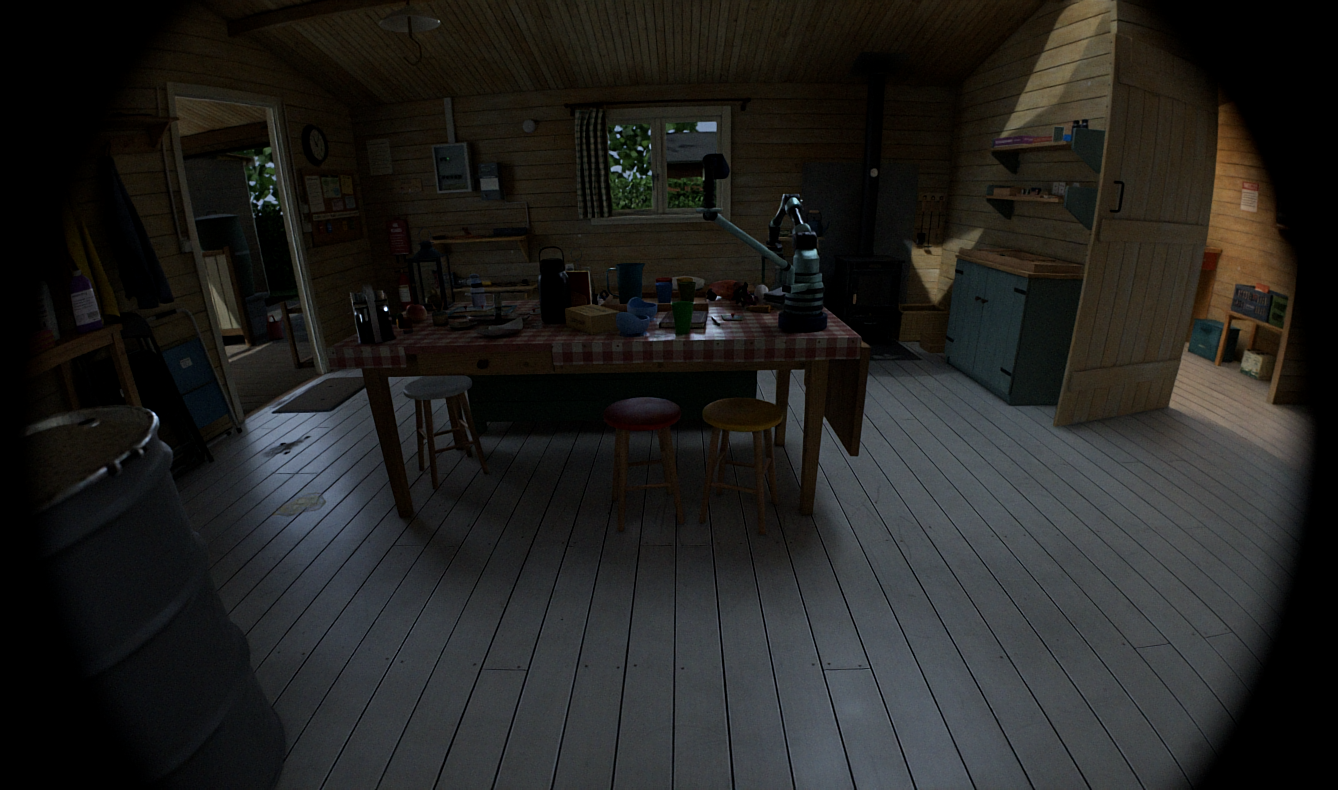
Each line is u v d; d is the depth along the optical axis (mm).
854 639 1622
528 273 5044
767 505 2337
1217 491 2265
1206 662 1390
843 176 4643
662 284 2459
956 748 1264
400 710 1408
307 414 3482
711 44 3827
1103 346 2862
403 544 2128
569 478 2603
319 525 2256
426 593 1858
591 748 1312
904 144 4561
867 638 1622
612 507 2352
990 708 1360
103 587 808
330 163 4302
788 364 2018
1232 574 1730
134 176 2491
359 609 1778
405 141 4632
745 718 1383
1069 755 1204
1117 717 1280
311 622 1713
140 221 2400
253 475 2688
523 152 4661
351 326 4690
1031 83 3351
